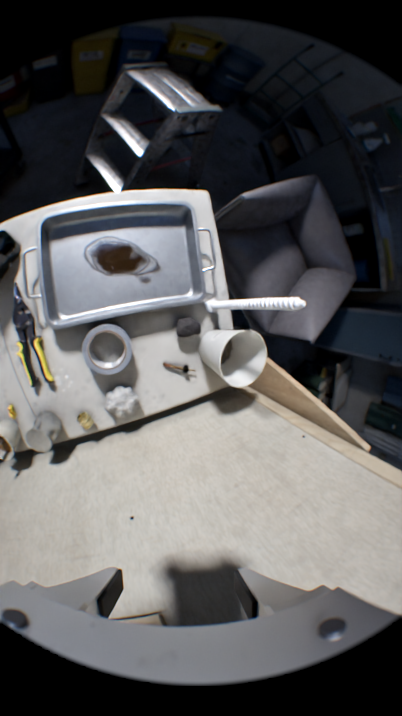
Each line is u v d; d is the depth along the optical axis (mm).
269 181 1287
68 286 345
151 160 511
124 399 407
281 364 1724
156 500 272
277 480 271
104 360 415
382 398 1293
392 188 607
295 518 191
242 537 186
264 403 514
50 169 634
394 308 939
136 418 475
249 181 1212
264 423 433
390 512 121
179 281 448
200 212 430
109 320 403
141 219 376
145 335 444
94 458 388
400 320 790
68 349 374
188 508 251
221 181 1124
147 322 440
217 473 319
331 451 289
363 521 136
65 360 375
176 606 91
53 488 282
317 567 106
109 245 361
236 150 1092
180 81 236
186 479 315
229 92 675
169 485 305
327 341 1432
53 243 306
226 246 795
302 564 119
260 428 419
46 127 458
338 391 1582
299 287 900
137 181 609
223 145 1039
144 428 498
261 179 1251
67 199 763
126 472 343
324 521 168
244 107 940
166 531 210
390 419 1158
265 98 856
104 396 429
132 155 829
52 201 724
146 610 82
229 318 529
